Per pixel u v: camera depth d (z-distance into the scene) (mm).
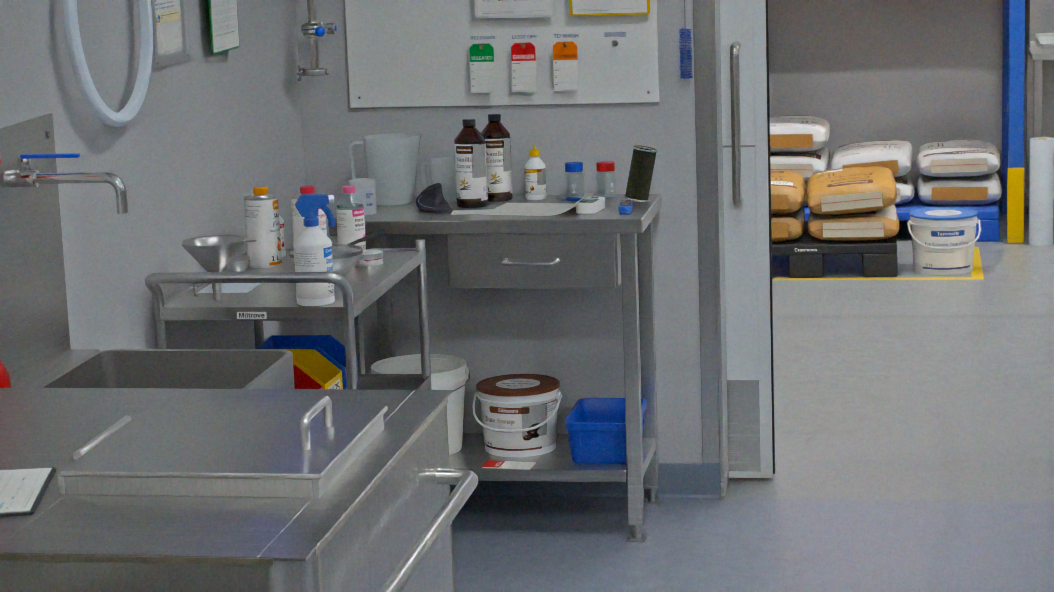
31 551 2705
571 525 6243
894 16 11260
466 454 6270
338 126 6438
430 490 3313
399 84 6370
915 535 6036
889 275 9748
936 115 11321
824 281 9706
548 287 5978
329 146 6454
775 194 9746
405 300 6506
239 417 3194
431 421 3321
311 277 4967
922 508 6283
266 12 6107
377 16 6342
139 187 5108
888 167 10649
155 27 5185
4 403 3487
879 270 9749
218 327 5682
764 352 6530
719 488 6452
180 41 5382
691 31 6211
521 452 6217
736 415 6584
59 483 2948
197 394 3501
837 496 6432
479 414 6536
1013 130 10386
